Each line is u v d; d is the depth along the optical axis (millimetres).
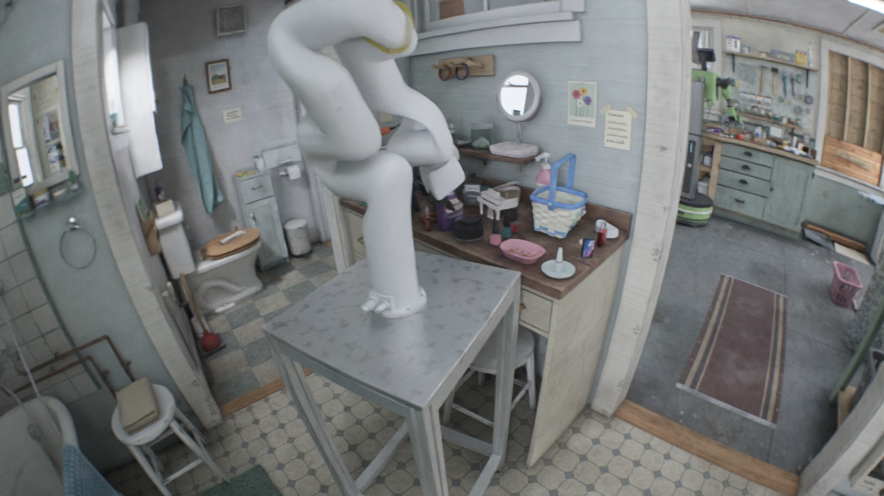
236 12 2089
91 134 769
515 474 1180
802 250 2458
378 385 545
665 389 1448
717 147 3057
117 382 997
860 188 2117
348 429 1409
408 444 1341
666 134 888
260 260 2689
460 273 856
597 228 1083
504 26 1153
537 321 935
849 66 1806
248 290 2388
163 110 1998
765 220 2848
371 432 1398
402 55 537
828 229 2579
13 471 405
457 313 714
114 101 1209
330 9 397
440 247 1113
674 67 796
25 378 649
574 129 1130
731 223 3135
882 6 660
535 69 1152
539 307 914
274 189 2831
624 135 1005
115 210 901
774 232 2839
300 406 770
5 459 393
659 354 1669
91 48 666
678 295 2125
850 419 598
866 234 2154
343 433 1388
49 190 700
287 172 2784
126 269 972
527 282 892
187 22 1885
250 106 2476
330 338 655
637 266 1094
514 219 1105
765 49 2580
